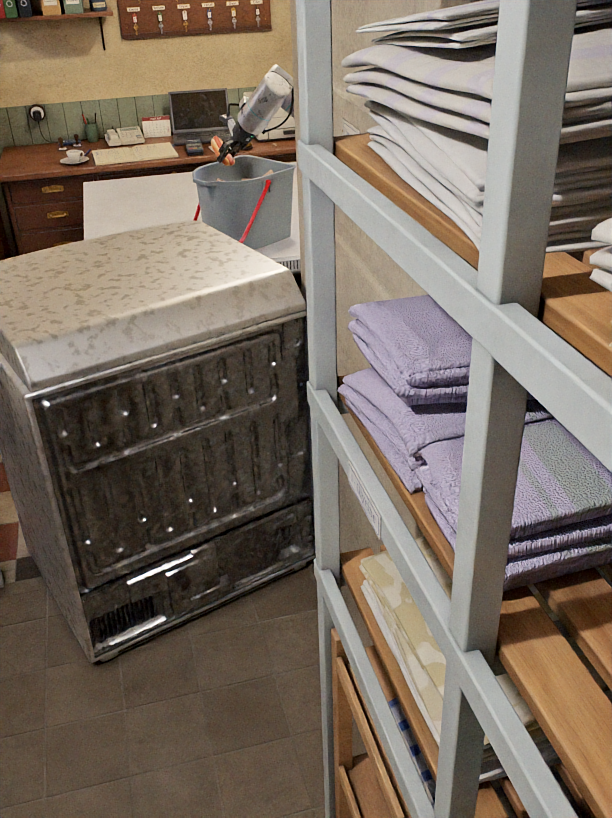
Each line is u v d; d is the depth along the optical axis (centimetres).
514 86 45.1
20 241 400.7
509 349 50.0
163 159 397.9
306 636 228.8
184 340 190.8
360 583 121.4
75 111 434.2
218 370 201.8
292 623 233.3
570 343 50.2
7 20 382.2
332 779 151.5
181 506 213.0
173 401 197.4
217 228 292.5
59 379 177.2
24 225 397.4
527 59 44.2
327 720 142.4
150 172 400.3
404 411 88.3
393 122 75.6
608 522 73.0
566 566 74.1
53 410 180.4
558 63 44.7
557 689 64.8
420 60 68.7
